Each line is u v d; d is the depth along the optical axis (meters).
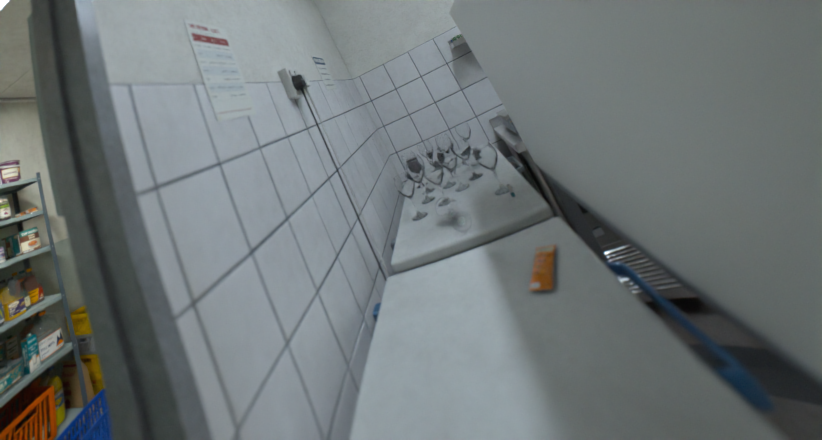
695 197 0.338
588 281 0.574
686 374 0.398
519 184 1.185
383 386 0.566
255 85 1.092
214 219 0.632
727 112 0.248
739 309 0.385
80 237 0.481
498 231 0.977
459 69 2.211
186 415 0.372
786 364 0.820
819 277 0.270
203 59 0.902
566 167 0.794
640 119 0.376
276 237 0.763
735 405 0.370
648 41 0.303
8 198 2.649
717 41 0.226
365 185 1.517
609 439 0.371
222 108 0.860
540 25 0.570
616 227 0.631
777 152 0.231
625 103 0.397
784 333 0.348
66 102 0.564
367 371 0.623
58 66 0.586
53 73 0.581
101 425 1.887
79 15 0.602
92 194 0.501
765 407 0.385
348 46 2.572
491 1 0.784
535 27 0.597
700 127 0.283
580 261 0.634
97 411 1.932
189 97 0.771
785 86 0.202
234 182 0.747
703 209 0.336
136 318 0.423
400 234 1.298
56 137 0.546
